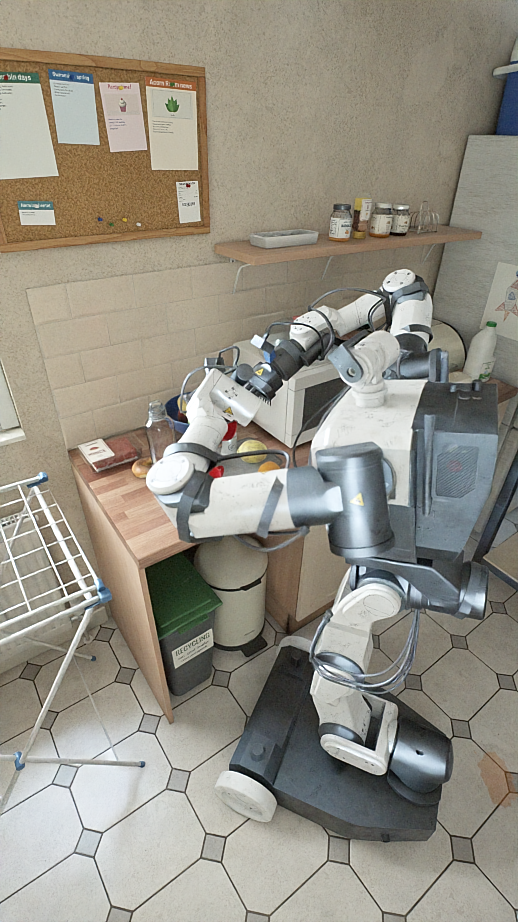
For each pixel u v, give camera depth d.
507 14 1.705
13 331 1.253
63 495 1.601
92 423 1.525
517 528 2.587
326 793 1.350
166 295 1.459
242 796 1.336
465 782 1.524
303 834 1.398
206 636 1.616
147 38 1.100
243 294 1.627
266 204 1.516
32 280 1.220
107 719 1.675
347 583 1.109
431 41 1.572
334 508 0.630
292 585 1.802
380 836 1.325
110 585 1.733
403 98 1.623
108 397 1.513
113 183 1.210
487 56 1.751
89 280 1.302
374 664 1.885
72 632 1.930
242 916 1.233
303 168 1.530
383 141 1.665
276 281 1.684
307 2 1.272
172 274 1.437
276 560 1.846
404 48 1.525
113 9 1.033
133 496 1.331
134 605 1.413
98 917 1.220
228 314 1.631
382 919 1.233
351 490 0.618
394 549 0.841
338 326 1.162
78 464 1.455
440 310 2.242
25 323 1.262
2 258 1.154
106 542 1.461
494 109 1.915
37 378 1.354
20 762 1.124
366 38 1.429
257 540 1.879
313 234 1.486
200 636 1.594
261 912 1.242
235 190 1.430
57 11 0.977
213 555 1.766
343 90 1.473
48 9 0.967
